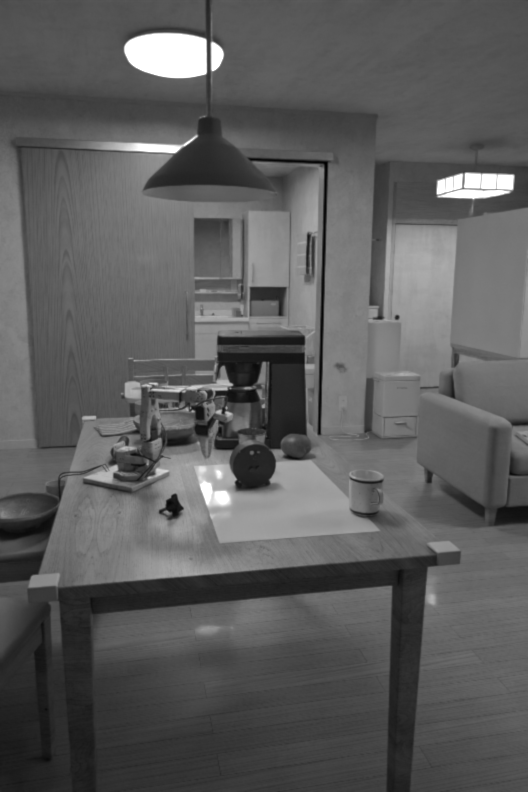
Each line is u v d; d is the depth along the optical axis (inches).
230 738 67.82
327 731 68.96
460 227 184.99
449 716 71.48
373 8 110.33
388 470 161.43
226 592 48.46
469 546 116.36
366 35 122.65
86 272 172.83
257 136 176.88
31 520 76.11
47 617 62.19
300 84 154.16
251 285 264.05
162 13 113.03
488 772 63.52
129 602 47.04
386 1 107.52
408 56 134.20
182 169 60.54
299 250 237.69
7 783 61.76
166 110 170.92
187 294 177.58
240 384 78.86
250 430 70.05
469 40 125.03
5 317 172.51
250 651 83.43
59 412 178.34
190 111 172.18
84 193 169.03
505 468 121.66
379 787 61.53
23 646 58.37
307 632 87.95
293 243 259.57
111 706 72.71
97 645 84.58
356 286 190.68
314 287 232.14
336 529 53.77
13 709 72.16
